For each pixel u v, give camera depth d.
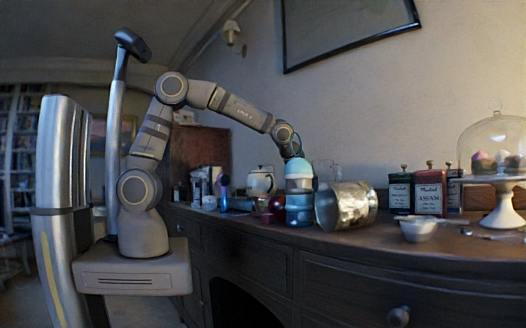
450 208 0.512
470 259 0.219
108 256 0.485
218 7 1.951
